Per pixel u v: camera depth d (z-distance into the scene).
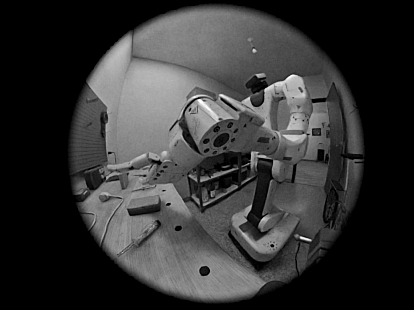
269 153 0.226
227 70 1.504
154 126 1.146
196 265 0.084
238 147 0.190
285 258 0.371
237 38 0.716
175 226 0.173
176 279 0.052
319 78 0.872
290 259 0.337
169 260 0.085
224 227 0.940
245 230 0.668
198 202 1.340
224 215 1.161
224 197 1.641
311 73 0.945
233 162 2.086
